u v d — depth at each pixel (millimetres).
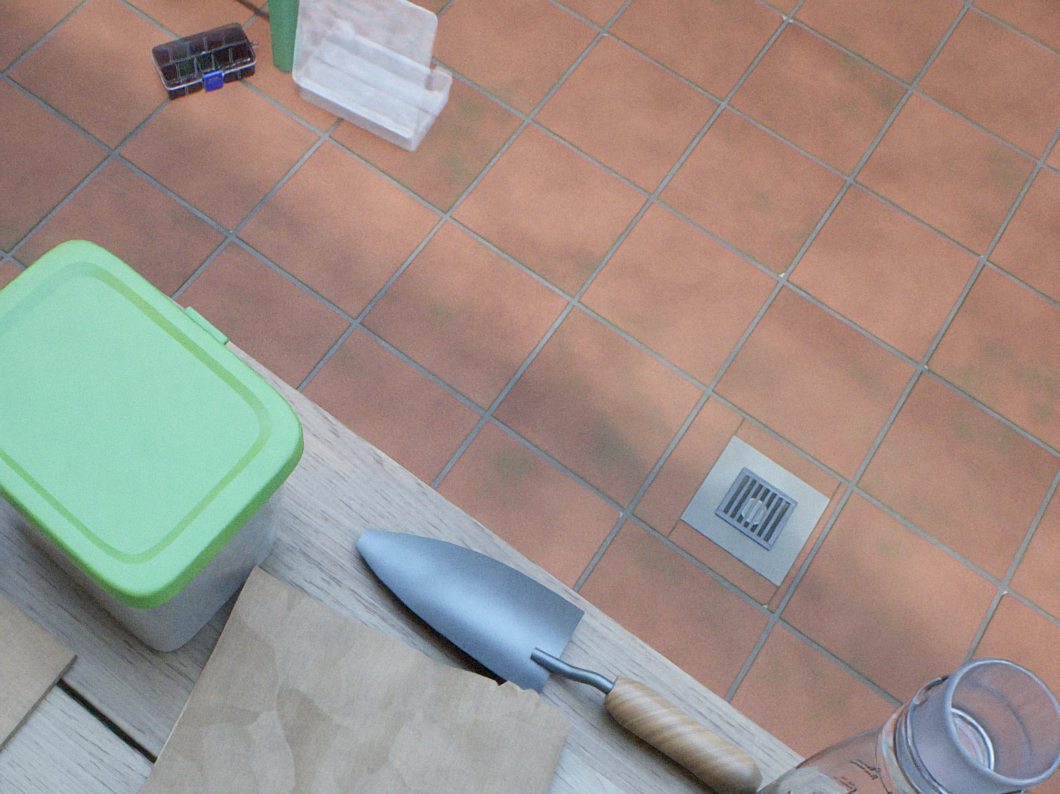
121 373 478
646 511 1526
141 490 458
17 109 1731
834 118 1815
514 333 1625
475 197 1714
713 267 1689
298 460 476
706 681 1440
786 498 1541
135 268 1632
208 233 1662
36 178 1683
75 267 495
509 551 569
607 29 1865
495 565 546
